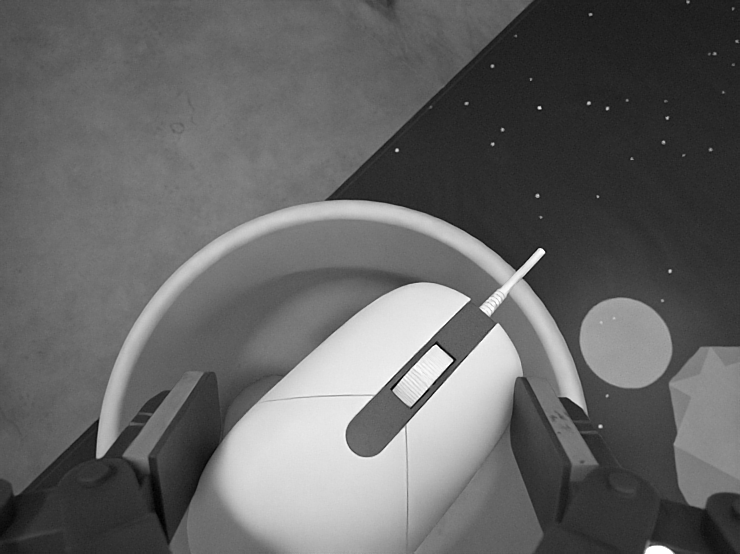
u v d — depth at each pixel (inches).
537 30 21.66
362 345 5.17
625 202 19.82
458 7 45.40
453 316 5.62
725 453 17.65
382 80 58.85
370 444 4.65
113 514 3.32
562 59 21.31
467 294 12.93
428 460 4.71
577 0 21.94
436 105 21.01
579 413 4.82
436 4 47.27
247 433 4.78
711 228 19.47
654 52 21.26
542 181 20.12
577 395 8.91
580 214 19.76
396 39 56.75
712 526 3.34
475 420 5.03
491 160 20.39
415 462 4.66
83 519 3.28
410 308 5.52
